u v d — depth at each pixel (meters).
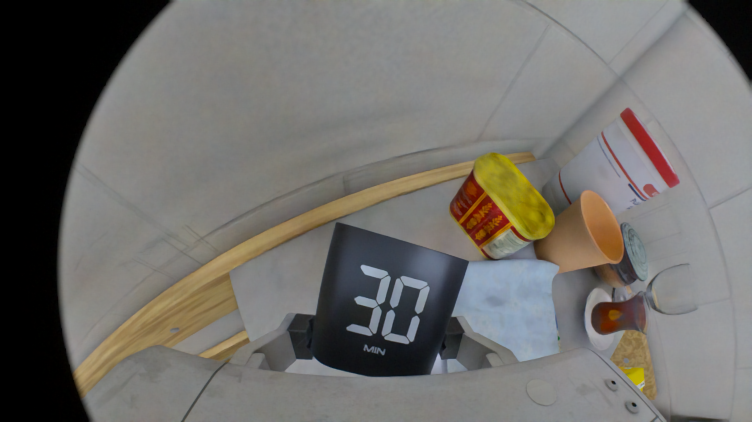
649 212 0.285
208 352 0.409
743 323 0.118
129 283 0.089
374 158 0.215
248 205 0.161
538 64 0.156
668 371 0.304
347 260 0.072
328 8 0.055
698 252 0.207
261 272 0.179
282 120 0.112
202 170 0.095
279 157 0.140
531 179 0.327
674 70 0.106
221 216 0.146
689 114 0.129
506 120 0.253
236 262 0.189
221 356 0.470
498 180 0.187
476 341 0.091
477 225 0.224
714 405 0.158
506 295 0.241
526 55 0.140
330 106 0.126
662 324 0.314
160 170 0.065
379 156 0.217
